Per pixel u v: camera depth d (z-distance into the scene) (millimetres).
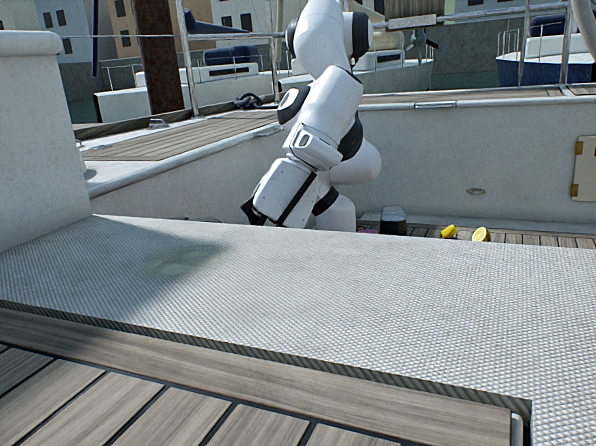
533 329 328
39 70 605
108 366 330
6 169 573
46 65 614
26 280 485
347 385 289
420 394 277
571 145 1602
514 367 292
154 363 328
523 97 1647
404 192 1889
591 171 1595
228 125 1589
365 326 350
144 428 269
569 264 417
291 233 550
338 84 818
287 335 347
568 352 301
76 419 281
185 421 272
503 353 306
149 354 339
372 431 254
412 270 432
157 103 5532
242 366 316
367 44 1179
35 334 380
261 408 278
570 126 1585
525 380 280
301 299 397
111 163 1089
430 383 288
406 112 1785
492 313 352
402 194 1895
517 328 331
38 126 608
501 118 1661
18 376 328
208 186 1218
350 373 309
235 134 1373
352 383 291
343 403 275
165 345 349
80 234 613
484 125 1691
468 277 410
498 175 1726
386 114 1818
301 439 253
